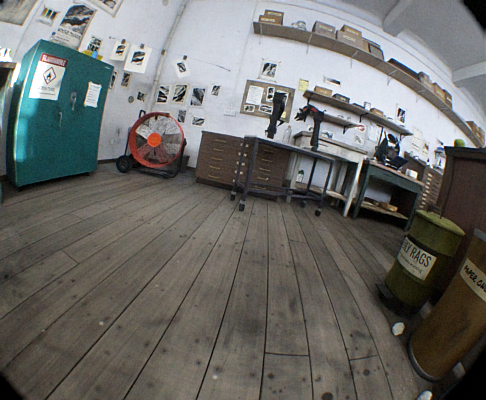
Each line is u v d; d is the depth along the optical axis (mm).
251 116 2541
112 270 540
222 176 2046
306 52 2159
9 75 296
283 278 736
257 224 1299
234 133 2634
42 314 225
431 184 1652
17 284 235
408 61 1716
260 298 597
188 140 2772
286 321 494
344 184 2404
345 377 249
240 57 2360
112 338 295
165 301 493
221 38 2322
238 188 2084
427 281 388
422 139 2017
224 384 258
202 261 758
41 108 717
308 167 2550
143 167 2189
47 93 717
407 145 2127
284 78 2331
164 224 1002
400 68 1611
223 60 2411
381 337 367
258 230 1201
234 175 2025
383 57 1746
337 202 2509
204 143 2003
